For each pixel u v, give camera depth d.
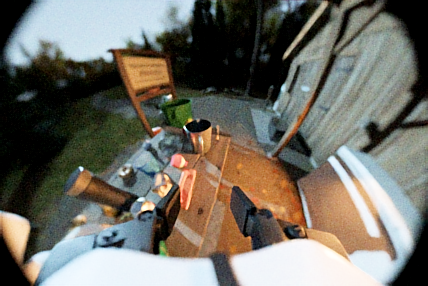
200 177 0.363
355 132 0.502
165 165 0.405
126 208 0.196
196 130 0.494
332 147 0.853
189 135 0.374
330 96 0.882
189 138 0.393
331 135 0.891
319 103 1.149
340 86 0.663
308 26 0.748
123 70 0.721
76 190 0.078
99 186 0.129
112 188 0.168
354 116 0.513
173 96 1.876
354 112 0.508
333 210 0.367
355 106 0.485
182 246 0.172
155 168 0.328
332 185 0.461
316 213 0.514
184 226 0.218
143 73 1.022
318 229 0.413
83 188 0.091
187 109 1.366
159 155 0.454
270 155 1.396
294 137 1.875
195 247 0.173
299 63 1.605
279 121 1.811
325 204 0.463
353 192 0.263
